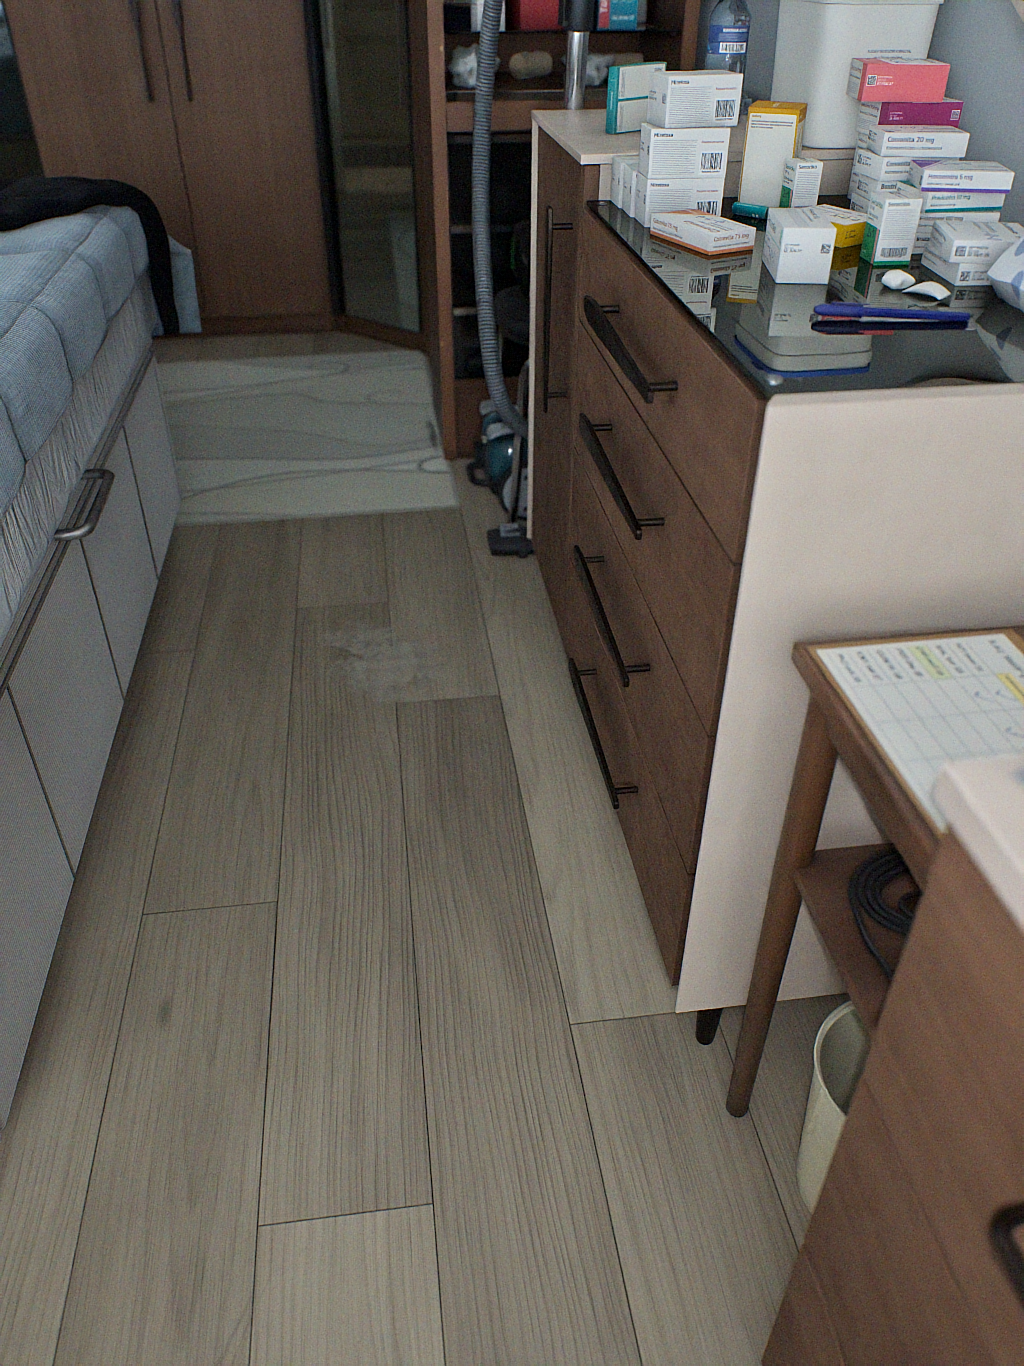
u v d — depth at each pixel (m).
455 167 2.352
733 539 0.882
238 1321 1.044
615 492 1.151
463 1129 1.214
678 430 1.019
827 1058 1.124
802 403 0.774
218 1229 1.119
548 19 2.242
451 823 1.635
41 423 1.257
